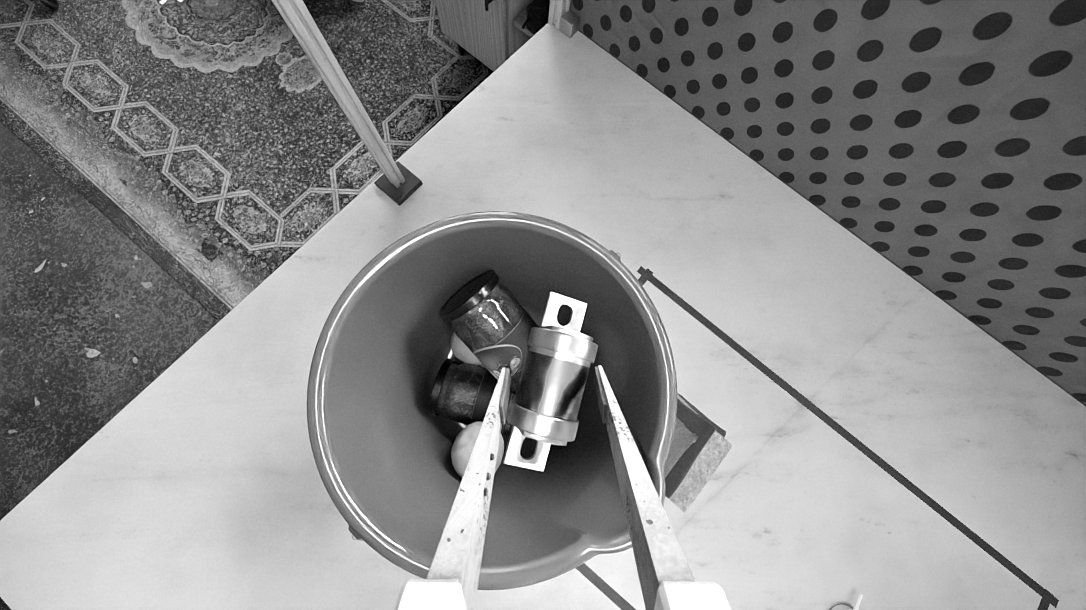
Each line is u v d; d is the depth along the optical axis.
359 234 0.583
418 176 0.610
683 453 0.521
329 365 0.309
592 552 0.285
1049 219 0.443
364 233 0.584
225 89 1.551
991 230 0.492
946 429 0.570
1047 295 0.506
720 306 0.592
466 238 0.357
